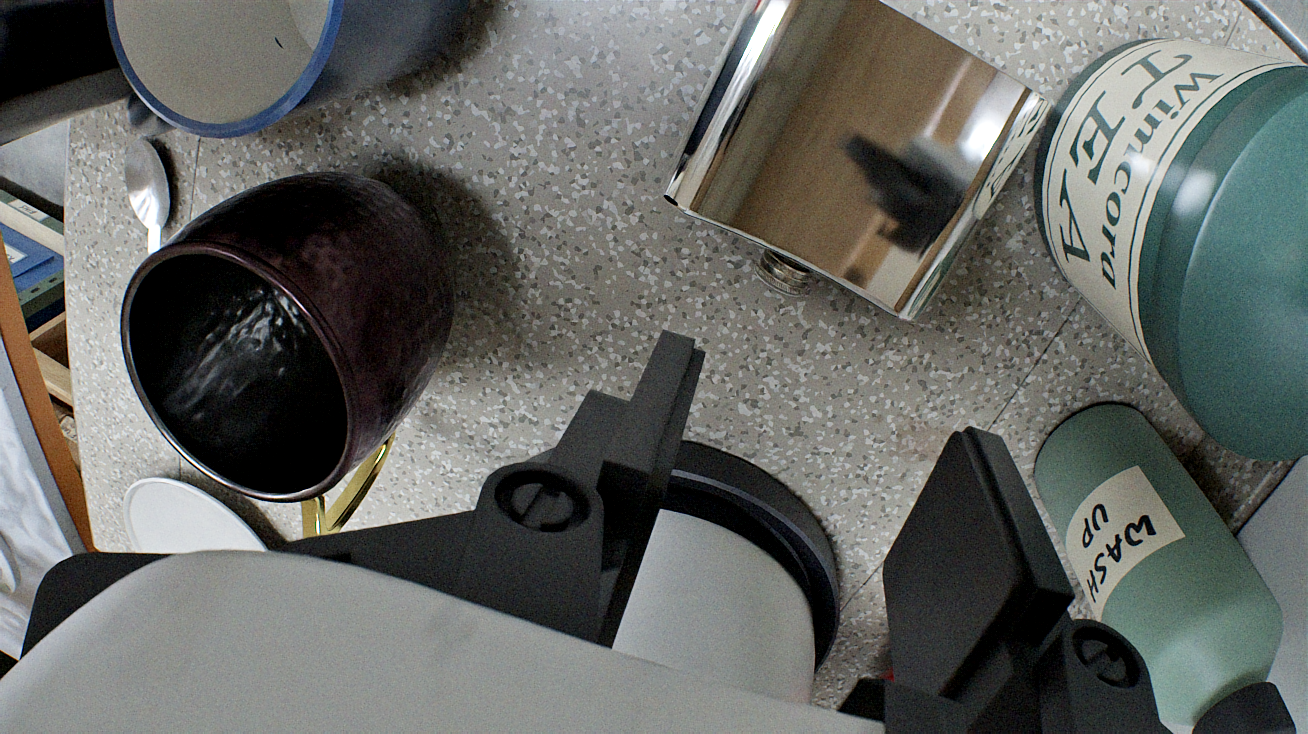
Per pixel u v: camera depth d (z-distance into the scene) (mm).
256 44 205
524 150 247
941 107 193
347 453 186
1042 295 243
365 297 184
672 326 271
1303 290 125
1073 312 245
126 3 151
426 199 260
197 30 180
